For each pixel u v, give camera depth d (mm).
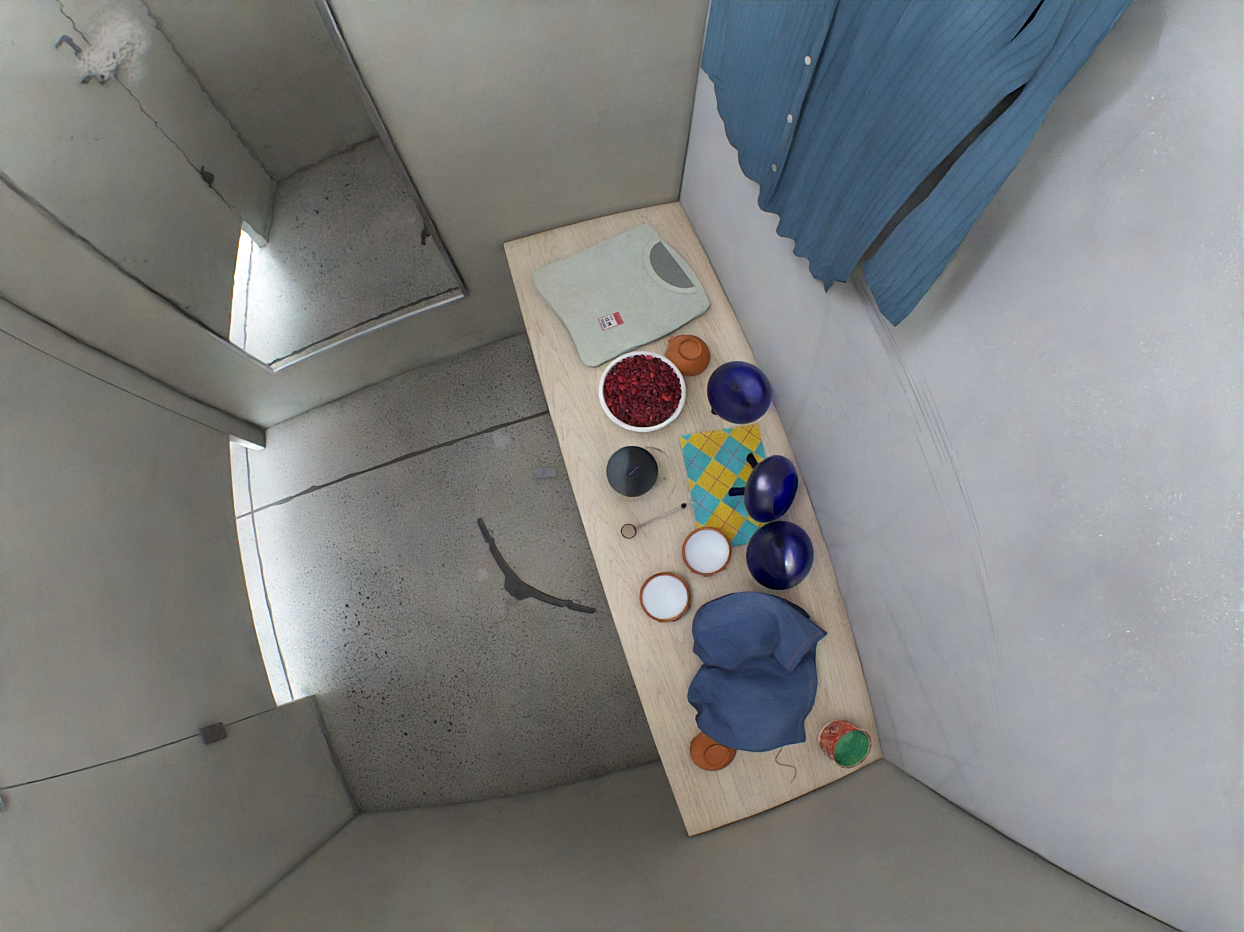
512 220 967
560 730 1234
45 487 482
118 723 500
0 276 316
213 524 1040
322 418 1424
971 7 160
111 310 611
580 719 1242
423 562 1332
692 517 900
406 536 1347
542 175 861
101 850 290
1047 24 119
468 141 713
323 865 785
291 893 630
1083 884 221
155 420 875
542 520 1361
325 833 947
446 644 1283
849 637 850
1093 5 78
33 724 291
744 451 923
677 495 908
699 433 930
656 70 663
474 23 483
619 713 1247
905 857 473
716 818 773
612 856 760
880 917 376
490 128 701
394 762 1197
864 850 536
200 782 640
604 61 622
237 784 747
